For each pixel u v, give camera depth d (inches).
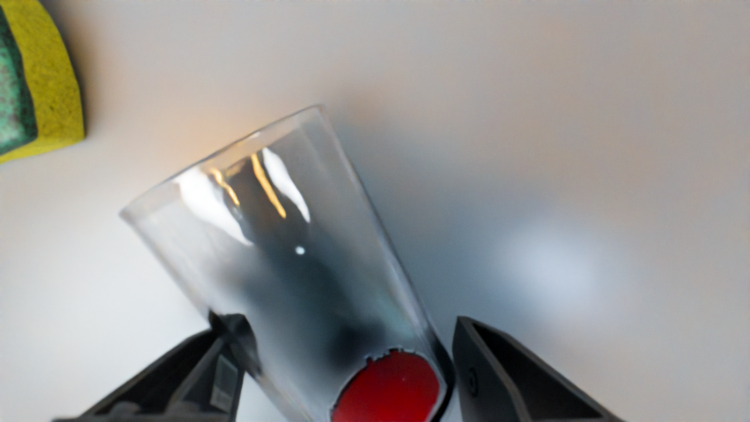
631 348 6.13
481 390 3.67
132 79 4.69
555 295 5.82
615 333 6.05
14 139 3.75
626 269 5.91
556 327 5.91
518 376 4.01
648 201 5.78
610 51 5.37
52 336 5.02
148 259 5.03
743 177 5.92
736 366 6.43
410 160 5.25
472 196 5.44
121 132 4.77
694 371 6.34
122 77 4.68
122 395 3.36
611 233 5.79
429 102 5.17
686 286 6.08
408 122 5.18
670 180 5.78
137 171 4.85
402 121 5.16
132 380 3.45
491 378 3.42
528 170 5.48
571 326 5.94
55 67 4.19
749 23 5.56
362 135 5.13
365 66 5.00
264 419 5.55
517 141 5.40
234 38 4.77
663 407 6.37
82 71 4.62
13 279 4.86
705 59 5.56
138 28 4.62
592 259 5.81
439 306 5.62
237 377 4.23
